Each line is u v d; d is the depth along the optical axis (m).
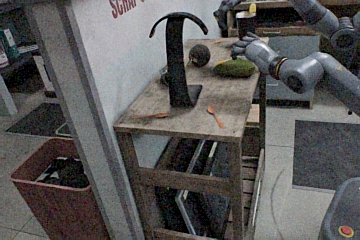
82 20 0.772
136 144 1.086
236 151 0.834
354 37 1.026
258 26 2.087
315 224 1.428
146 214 1.114
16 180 1.233
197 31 1.668
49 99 2.920
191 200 1.276
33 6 0.738
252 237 1.343
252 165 1.725
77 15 0.753
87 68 0.800
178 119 0.908
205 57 1.167
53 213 1.307
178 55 0.864
